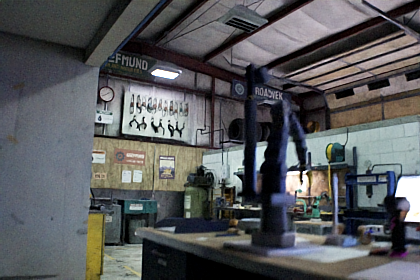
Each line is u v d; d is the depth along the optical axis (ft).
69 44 9.641
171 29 26.829
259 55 30.295
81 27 8.617
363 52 25.908
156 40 29.670
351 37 26.154
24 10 7.730
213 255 4.115
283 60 31.148
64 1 7.382
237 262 3.716
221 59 32.142
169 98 30.526
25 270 8.410
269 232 3.968
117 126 27.451
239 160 26.462
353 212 16.034
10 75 8.775
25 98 8.923
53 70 9.405
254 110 4.541
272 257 3.561
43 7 7.617
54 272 8.783
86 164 9.612
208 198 29.555
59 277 8.833
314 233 16.683
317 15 23.531
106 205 23.754
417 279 2.519
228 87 34.068
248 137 4.476
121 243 25.093
